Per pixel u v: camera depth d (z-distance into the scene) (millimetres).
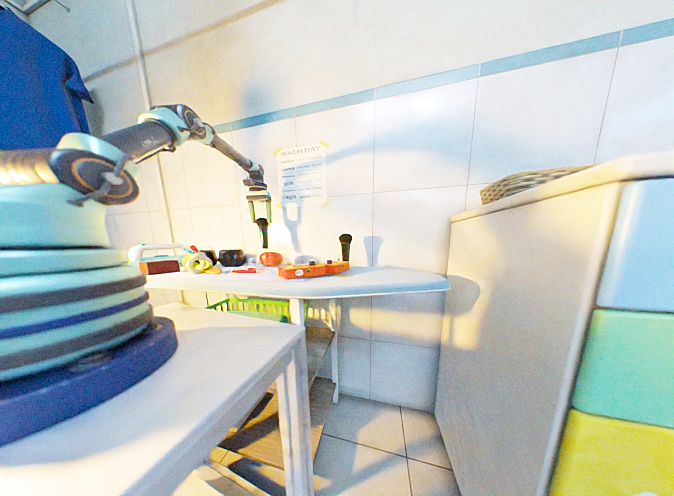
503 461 332
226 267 661
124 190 216
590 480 224
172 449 128
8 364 136
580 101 477
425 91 560
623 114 462
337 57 613
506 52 504
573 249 221
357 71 605
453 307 563
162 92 819
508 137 528
